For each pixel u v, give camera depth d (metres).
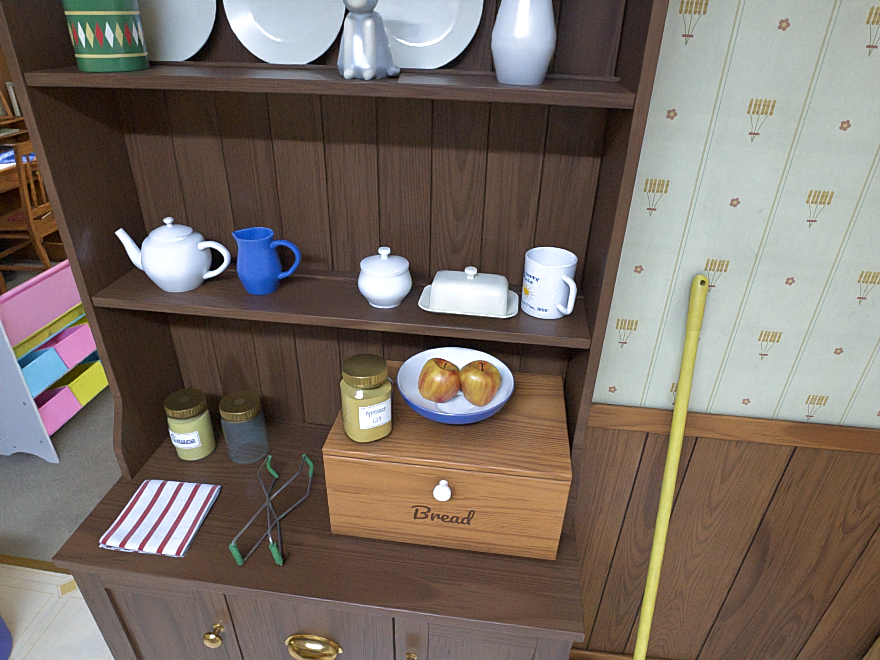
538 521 0.899
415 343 1.102
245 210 1.007
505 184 0.926
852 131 0.847
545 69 0.720
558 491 0.862
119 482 1.070
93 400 2.620
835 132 0.851
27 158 3.180
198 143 0.956
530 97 0.690
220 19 0.853
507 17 0.685
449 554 0.952
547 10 0.681
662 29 0.632
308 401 1.210
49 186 0.828
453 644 0.920
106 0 0.716
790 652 1.482
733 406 1.120
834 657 1.472
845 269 0.954
